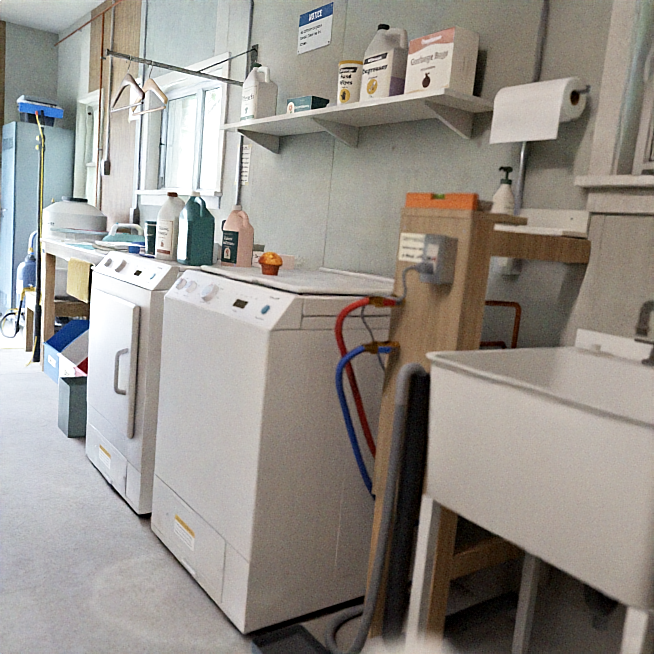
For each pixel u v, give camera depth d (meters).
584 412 1.150
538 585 1.948
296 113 2.520
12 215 5.706
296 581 1.842
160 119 4.480
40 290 4.508
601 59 1.774
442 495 1.450
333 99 2.755
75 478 2.766
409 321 1.682
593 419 1.136
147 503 2.429
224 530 1.853
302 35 2.934
